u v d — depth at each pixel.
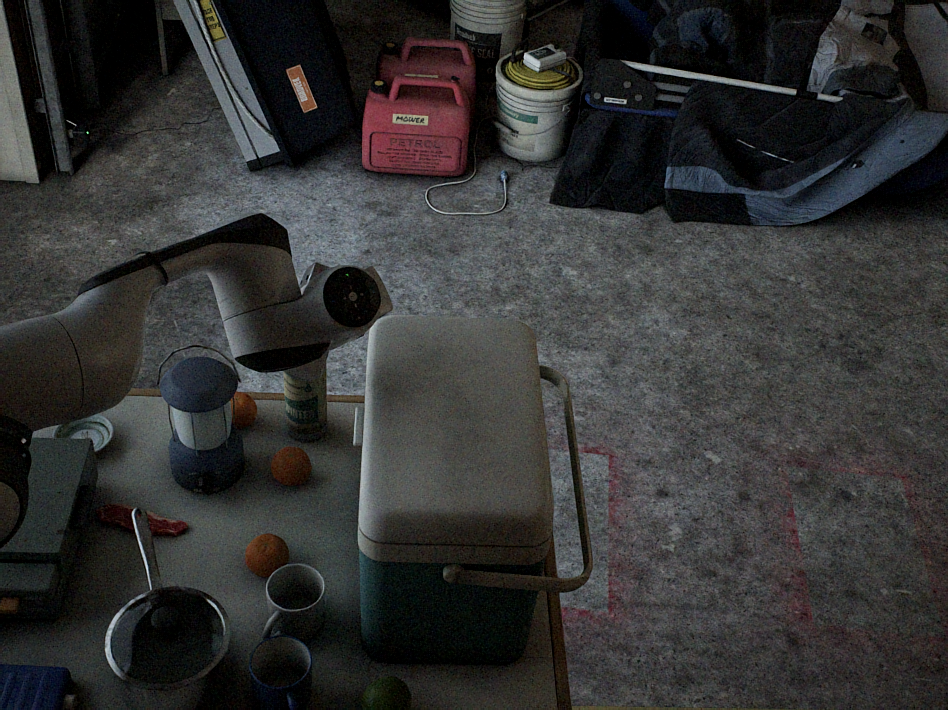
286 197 3.931
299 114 3.903
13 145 3.806
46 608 1.609
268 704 1.525
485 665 1.633
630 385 3.350
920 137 3.807
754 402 3.333
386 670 1.616
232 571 1.723
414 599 1.522
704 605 2.789
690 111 3.892
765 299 3.694
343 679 1.601
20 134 3.768
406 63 4.172
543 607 1.713
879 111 3.843
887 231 4.026
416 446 1.496
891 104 3.852
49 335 1.131
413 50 4.247
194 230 3.759
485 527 1.427
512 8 4.298
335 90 3.887
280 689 1.496
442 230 3.852
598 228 3.921
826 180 3.969
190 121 4.248
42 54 3.662
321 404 1.887
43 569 1.608
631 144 4.011
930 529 3.018
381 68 4.164
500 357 1.635
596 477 3.074
